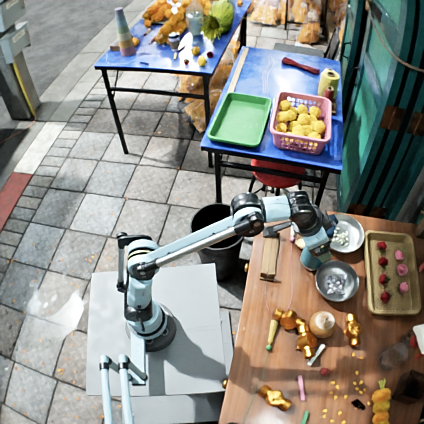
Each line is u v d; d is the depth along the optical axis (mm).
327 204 2188
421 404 780
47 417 1450
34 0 5613
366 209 1783
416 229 1141
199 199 2244
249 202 647
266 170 1597
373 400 809
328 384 871
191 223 1648
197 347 1077
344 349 928
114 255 2023
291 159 1385
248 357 934
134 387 1000
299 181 1760
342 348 930
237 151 1421
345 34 2129
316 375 890
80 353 1675
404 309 980
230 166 1633
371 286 1036
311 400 848
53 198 2301
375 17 1277
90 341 1090
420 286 1023
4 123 2878
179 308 1158
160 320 1008
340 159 1380
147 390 995
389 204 1632
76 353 1675
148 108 2831
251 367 917
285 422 817
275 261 1102
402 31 951
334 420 805
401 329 944
